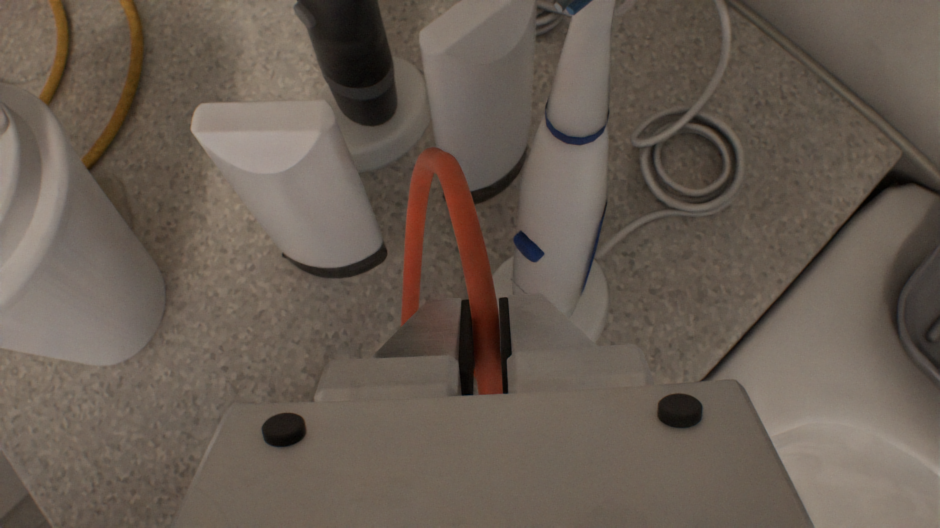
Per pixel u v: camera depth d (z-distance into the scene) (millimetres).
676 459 96
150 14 430
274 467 100
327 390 122
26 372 367
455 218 164
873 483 385
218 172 395
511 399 111
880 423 342
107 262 295
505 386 143
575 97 175
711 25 410
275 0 427
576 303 324
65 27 423
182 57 419
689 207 369
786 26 396
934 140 364
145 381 363
